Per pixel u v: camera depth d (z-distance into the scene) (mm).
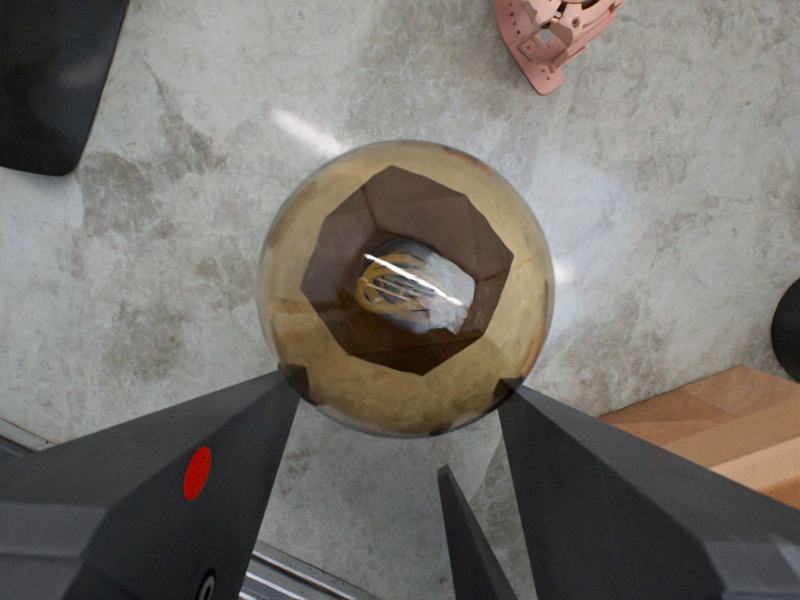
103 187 269
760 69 262
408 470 295
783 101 265
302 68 260
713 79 263
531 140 267
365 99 263
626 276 278
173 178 268
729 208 273
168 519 57
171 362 284
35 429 289
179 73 260
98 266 275
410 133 266
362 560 304
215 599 76
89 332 281
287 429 121
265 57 259
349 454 293
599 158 268
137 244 273
